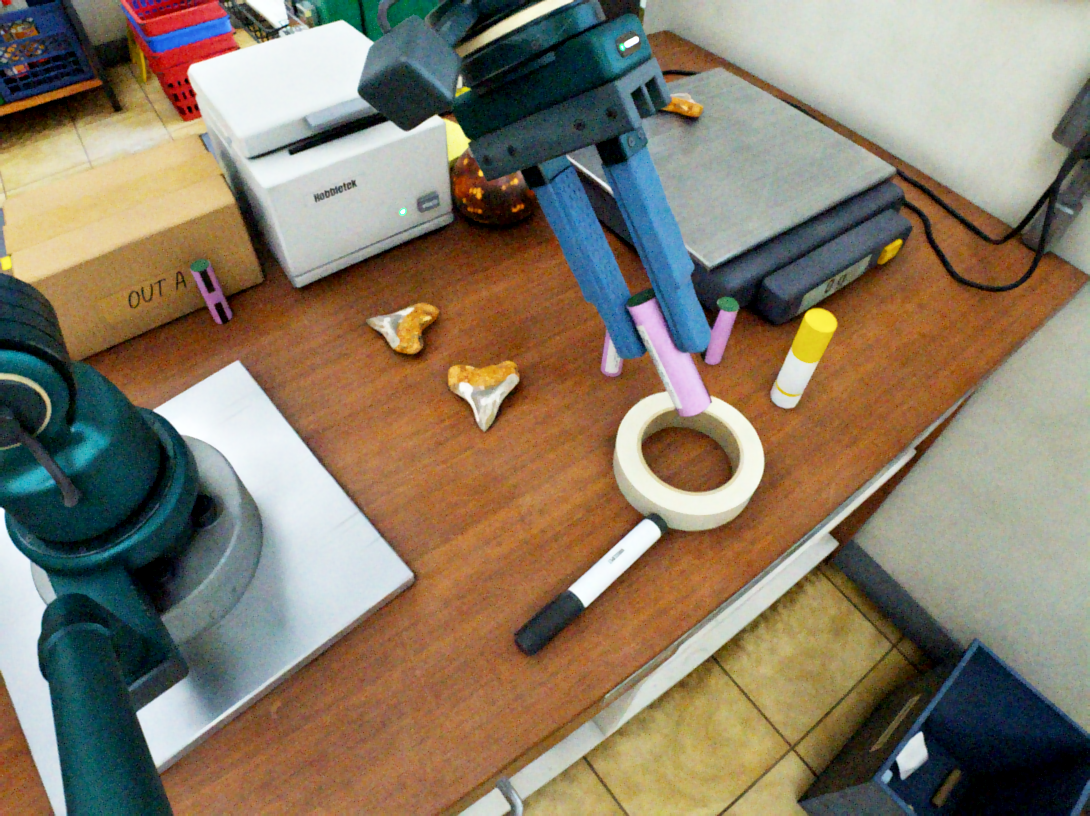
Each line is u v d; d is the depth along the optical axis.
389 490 0.499
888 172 0.677
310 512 0.469
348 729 0.393
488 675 0.417
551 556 0.469
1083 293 0.699
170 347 0.584
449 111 0.835
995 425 0.875
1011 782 0.946
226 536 0.406
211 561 0.395
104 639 0.248
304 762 0.379
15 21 2.286
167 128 2.337
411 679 0.414
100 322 0.556
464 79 0.258
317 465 0.493
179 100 2.349
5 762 0.369
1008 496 0.904
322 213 0.581
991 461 0.905
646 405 0.521
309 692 0.406
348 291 0.631
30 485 0.296
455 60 0.206
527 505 0.494
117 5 2.554
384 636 0.431
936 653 1.170
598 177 0.647
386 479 0.505
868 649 1.210
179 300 0.591
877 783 0.796
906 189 0.766
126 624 0.305
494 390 0.546
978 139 0.721
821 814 0.990
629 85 0.240
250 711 0.397
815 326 0.479
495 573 0.461
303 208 0.566
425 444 0.525
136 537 0.345
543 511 0.491
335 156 0.555
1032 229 0.689
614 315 0.321
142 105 2.454
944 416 0.567
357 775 0.376
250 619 0.419
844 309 0.630
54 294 0.514
